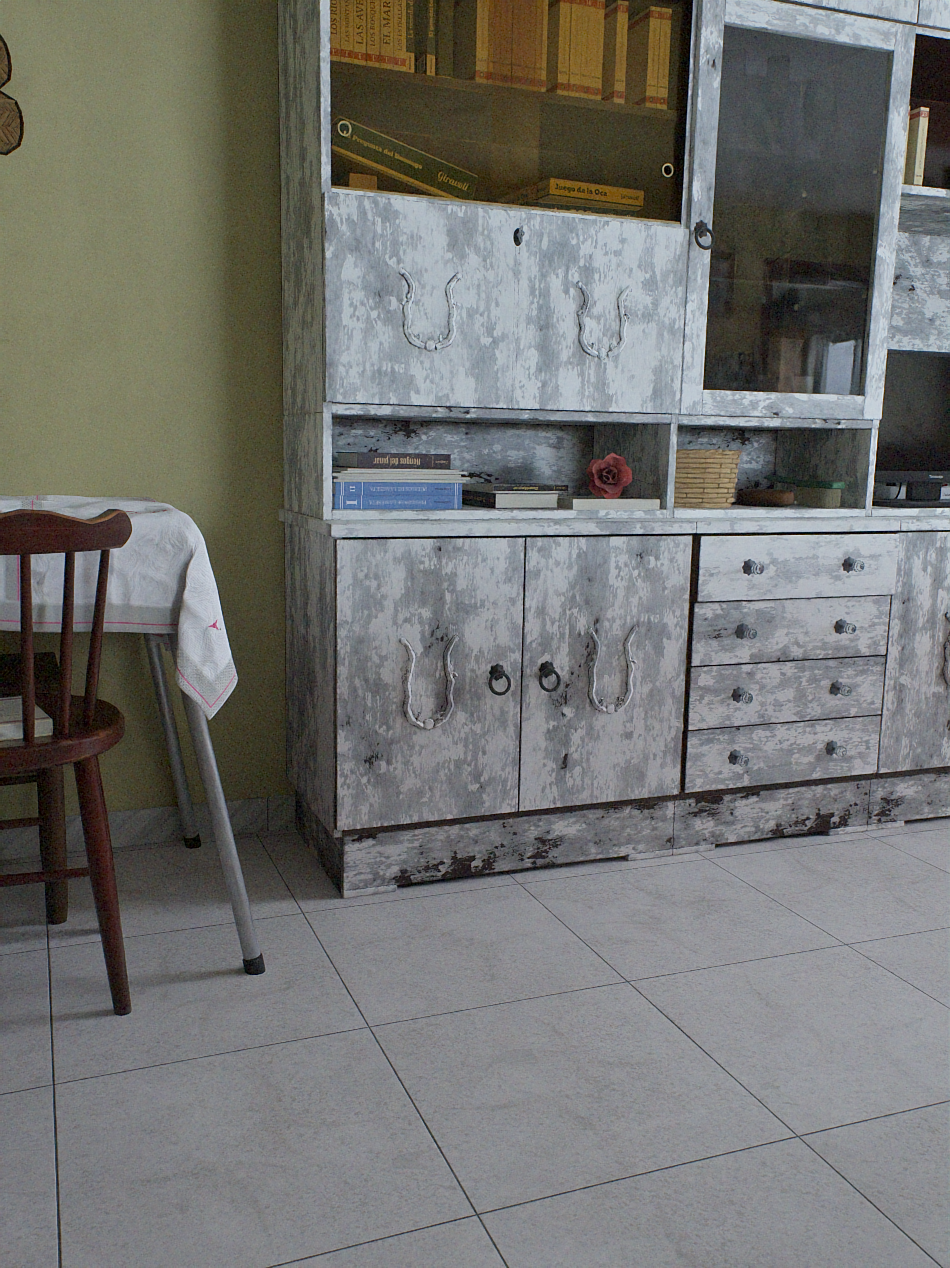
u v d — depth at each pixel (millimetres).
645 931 2089
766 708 2486
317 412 2156
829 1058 1669
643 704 2368
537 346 2233
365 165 2120
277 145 2368
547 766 2308
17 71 2176
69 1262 1233
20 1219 1299
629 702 2355
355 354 2104
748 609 2426
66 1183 1360
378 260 2091
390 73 2093
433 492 2285
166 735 2392
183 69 2280
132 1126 1472
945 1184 1392
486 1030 1724
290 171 2271
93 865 1723
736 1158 1429
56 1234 1275
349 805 2162
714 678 2423
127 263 2298
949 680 2656
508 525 2178
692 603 2383
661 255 2300
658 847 2465
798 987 1886
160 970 1901
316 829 2403
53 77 2199
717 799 2502
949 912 2211
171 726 2388
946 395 2765
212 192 2336
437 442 2578
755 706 2474
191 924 2083
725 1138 1470
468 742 2233
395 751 2179
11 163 2196
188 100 2292
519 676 2251
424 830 2251
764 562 2408
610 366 2299
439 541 2142
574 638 2283
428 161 2163
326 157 2047
